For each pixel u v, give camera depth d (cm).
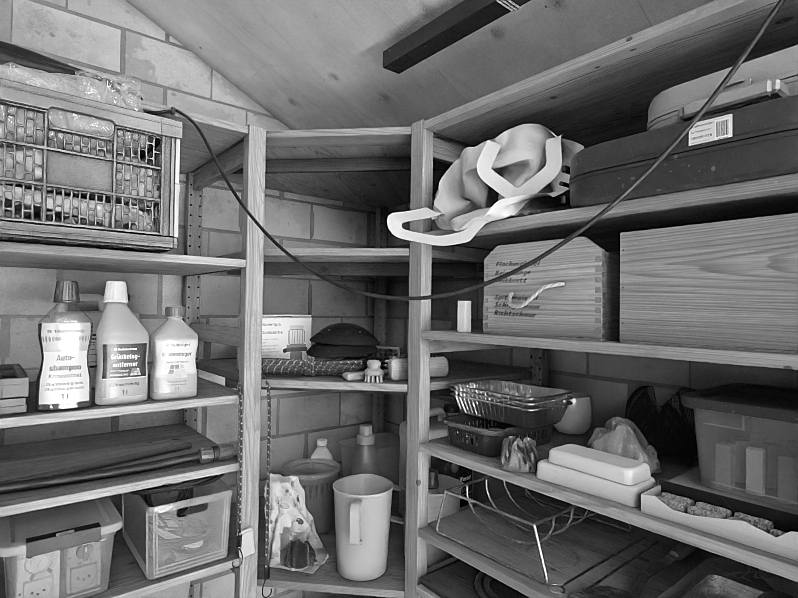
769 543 64.6
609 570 96.8
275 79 160.9
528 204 97.9
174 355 112.2
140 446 131.0
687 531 70.4
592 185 79.7
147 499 129.1
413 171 117.9
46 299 138.6
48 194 89.5
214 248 167.8
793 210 75.8
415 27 122.1
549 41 112.5
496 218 96.5
